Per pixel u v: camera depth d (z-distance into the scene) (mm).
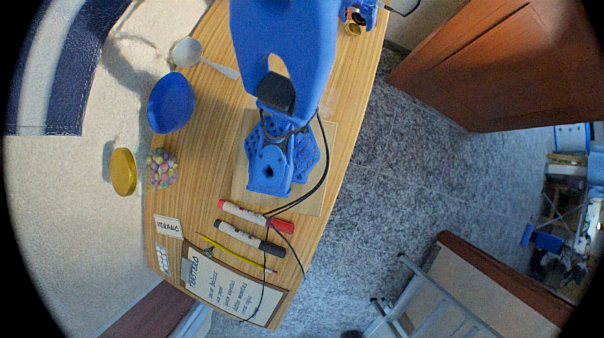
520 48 205
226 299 265
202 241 271
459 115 817
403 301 684
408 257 931
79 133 71
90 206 128
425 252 931
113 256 168
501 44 258
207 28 271
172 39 237
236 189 257
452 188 931
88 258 95
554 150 883
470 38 334
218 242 271
